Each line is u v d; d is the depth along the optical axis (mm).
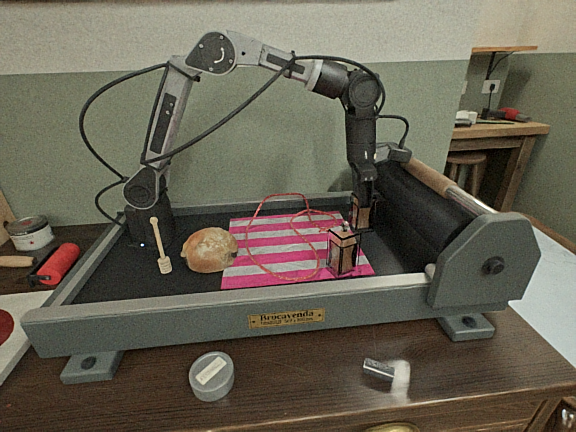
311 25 715
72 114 750
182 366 463
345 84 516
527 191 1975
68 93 728
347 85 519
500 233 409
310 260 568
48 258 686
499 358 460
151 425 389
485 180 2334
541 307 1042
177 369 458
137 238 633
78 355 460
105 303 449
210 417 396
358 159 575
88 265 548
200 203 754
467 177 2410
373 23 727
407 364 455
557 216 1787
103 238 639
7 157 781
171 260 582
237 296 455
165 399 418
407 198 591
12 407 414
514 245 421
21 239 746
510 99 2054
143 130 785
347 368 452
